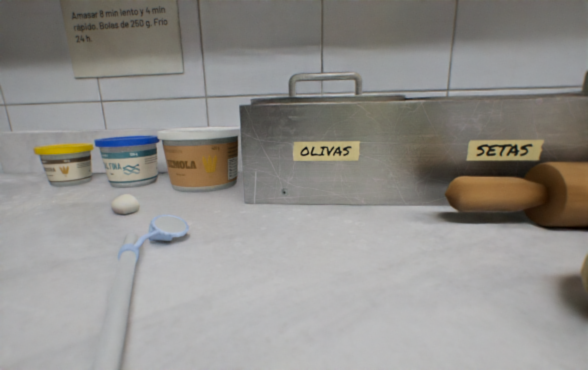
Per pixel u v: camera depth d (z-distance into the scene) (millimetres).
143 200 371
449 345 132
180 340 139
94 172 562
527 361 123
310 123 313
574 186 232
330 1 465
